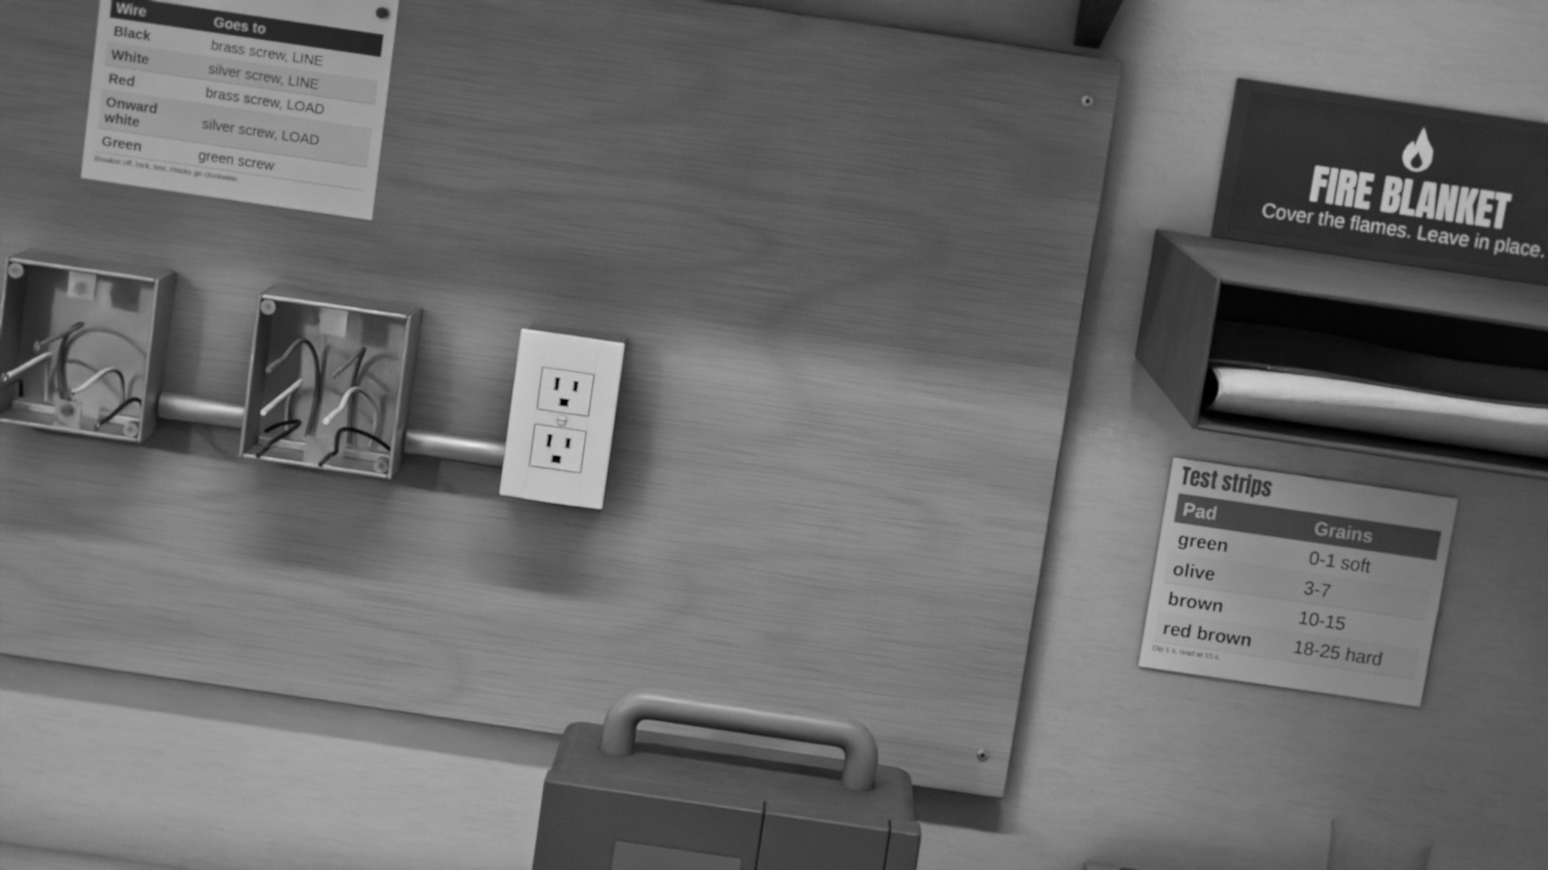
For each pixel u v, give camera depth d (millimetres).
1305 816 2156
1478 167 2078
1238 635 2134
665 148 2069
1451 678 2139
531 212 2077
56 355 2096
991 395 2092
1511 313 1819
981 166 2068
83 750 2162
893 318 2085
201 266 2087
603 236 2079
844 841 1914
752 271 2081
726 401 2096
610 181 2073
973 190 2070
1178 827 2159
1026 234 2075
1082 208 2071
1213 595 2130
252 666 2130
